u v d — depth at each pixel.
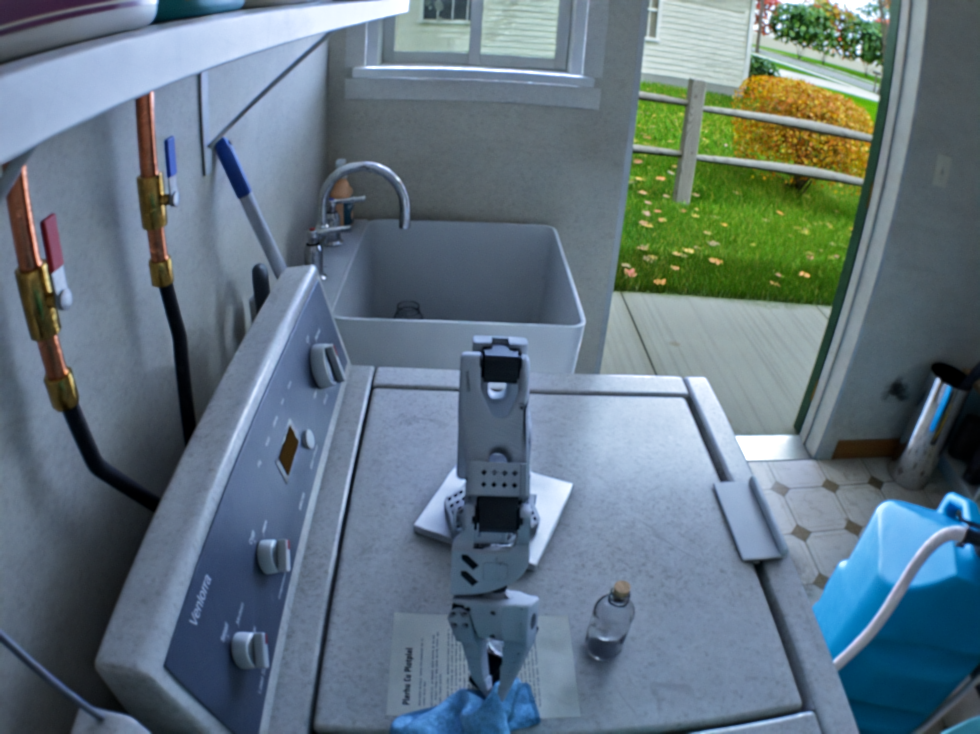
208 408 0.638
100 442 0.590
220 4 0.330
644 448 0.897
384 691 0.553
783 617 0.646
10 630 0.384
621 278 3.592
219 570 0.505
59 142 0.466
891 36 1.663
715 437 0.928
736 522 0.765
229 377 0.688
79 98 0.120
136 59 0.145
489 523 0.516
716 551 0.732
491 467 0.531
